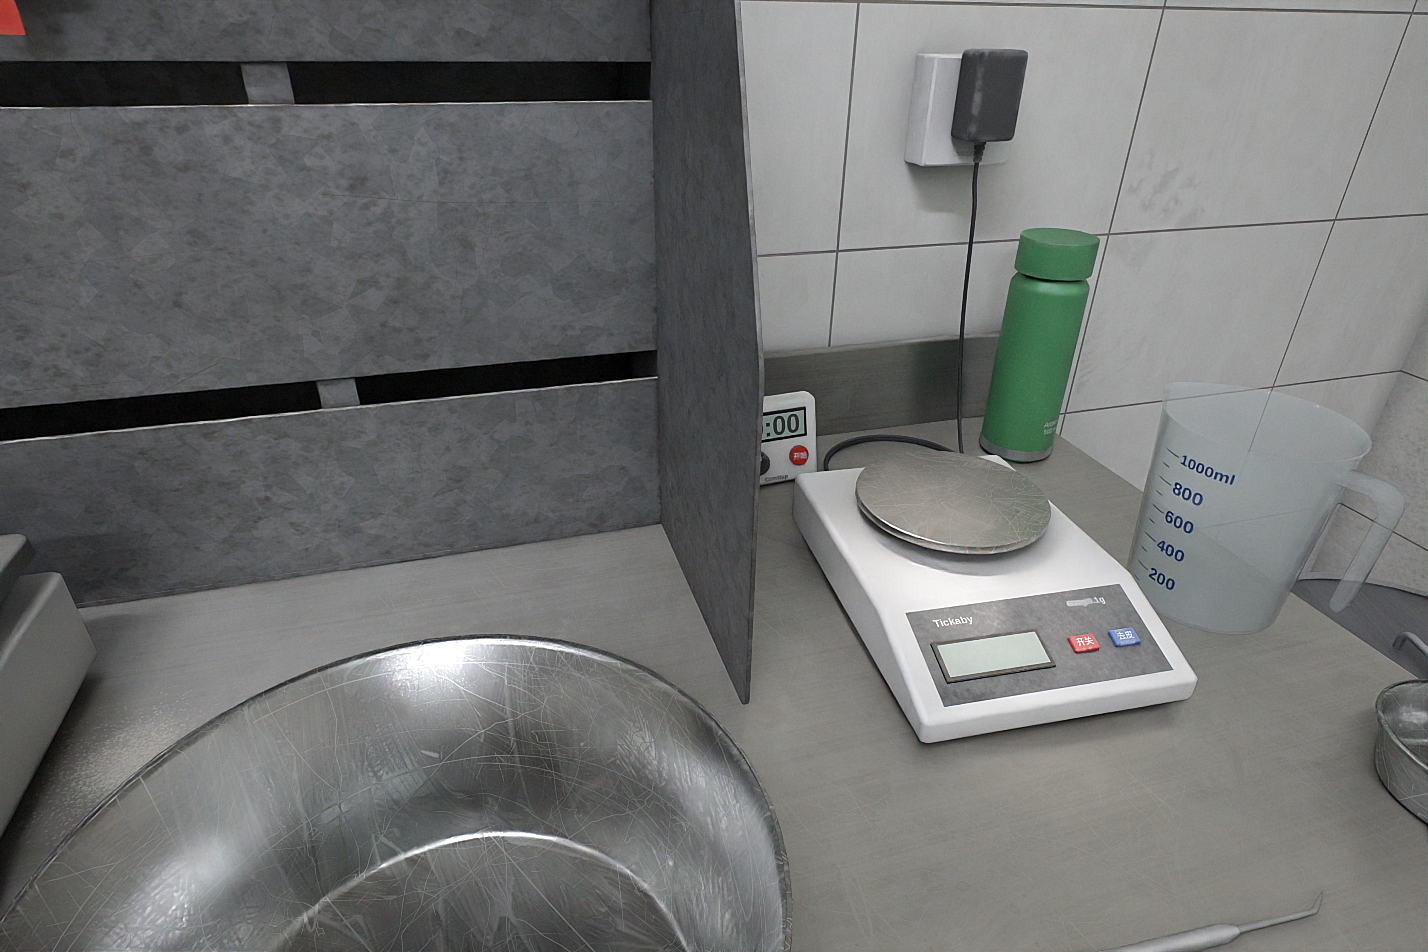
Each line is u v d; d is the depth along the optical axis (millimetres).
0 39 424
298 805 375
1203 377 973
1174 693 496
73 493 540
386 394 686
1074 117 767
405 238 524
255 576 604
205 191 481
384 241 521
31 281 478
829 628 571
